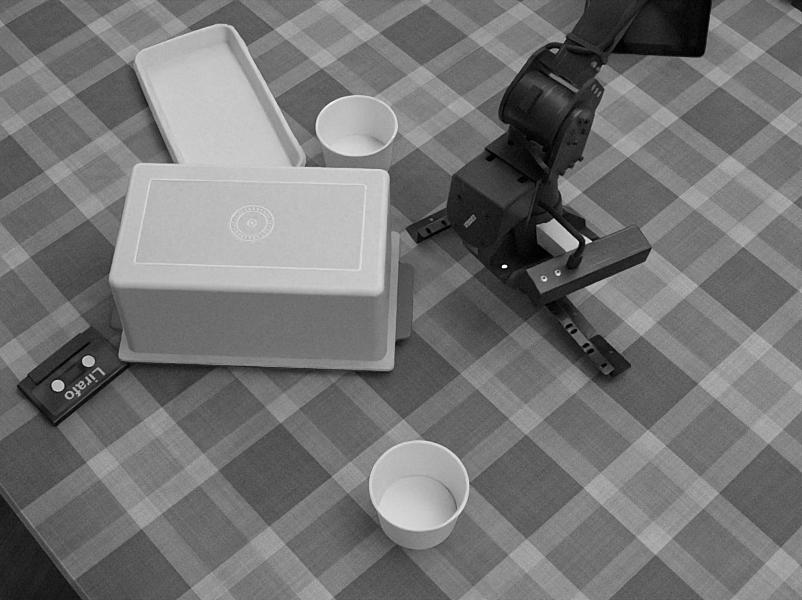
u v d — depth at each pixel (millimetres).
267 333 1171
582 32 1081
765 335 1246
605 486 1151
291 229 1147
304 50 1474
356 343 1179
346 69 1456
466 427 1187
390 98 1429
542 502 1142
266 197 1169
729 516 1133
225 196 1170
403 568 1105
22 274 1288
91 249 1306
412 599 1089
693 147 1388
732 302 1269
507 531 1126
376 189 1174
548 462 1165
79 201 1343
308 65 1459
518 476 1157
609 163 1374
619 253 1116
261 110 1416
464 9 1515
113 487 1149
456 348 1237
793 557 1109
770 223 1327
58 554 1110
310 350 1193
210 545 1117
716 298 1271
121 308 1146
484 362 1228
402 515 1129
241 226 1149
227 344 1190
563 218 1109
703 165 1373
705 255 1303
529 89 1083
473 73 1452
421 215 1332
